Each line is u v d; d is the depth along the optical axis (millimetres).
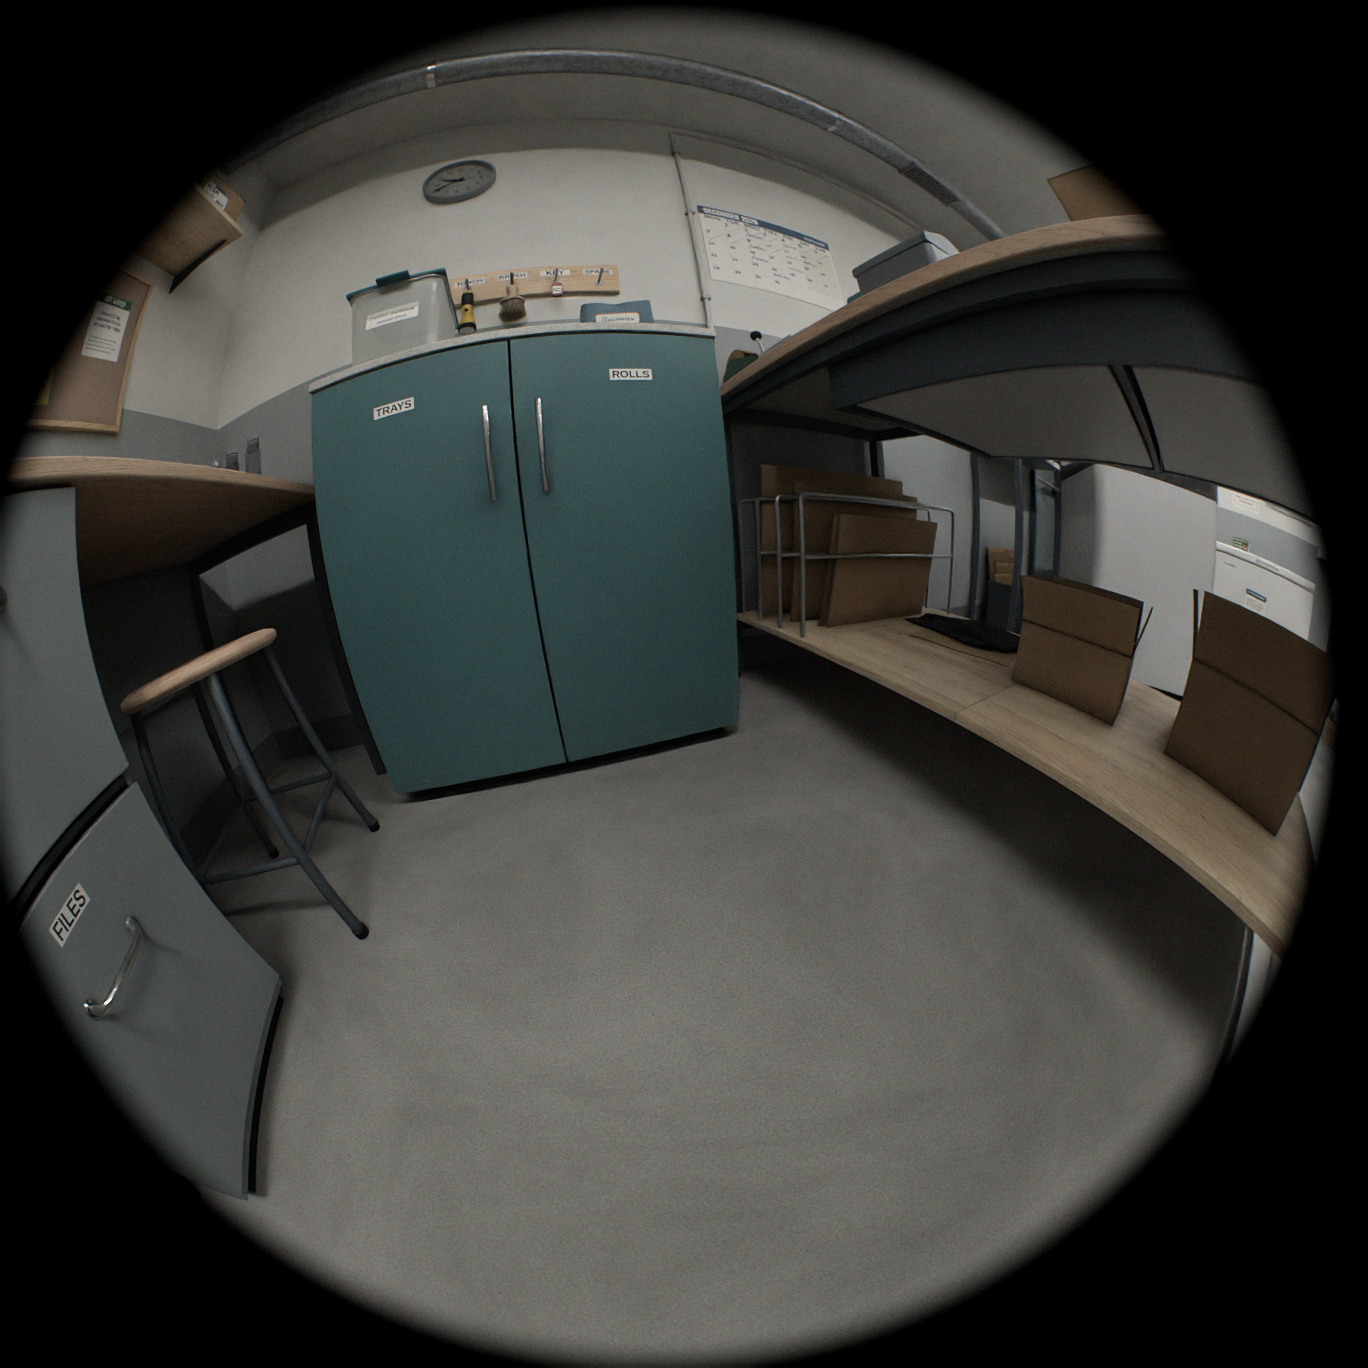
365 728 828
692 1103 246
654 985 392
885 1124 173
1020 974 262
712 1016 345
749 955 417
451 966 406
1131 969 150
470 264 617
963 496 1410
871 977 348
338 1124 142
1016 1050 176
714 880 545
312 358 576
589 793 780
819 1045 285
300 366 569
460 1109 219
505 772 779
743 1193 141
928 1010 280
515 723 749
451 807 751
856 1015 307
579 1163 180
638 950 442
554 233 635
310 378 604
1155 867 244
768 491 962
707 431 651
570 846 639
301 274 384
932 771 694
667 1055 303
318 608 878
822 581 1017
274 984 253
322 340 561
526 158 413
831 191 649
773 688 1177
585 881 563
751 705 1084
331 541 520
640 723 829
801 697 1099
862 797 667
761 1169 164
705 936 454
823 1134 185
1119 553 715
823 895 485
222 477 281
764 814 670
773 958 407
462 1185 129
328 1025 267
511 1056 296
